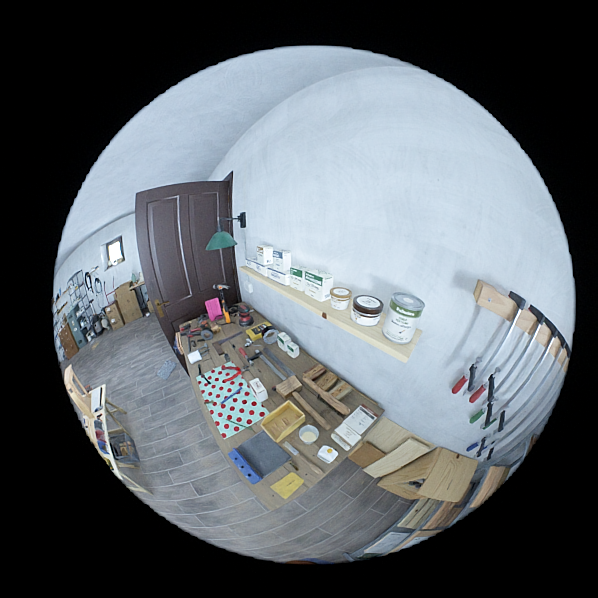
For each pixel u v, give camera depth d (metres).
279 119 0.513
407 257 0.443
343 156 0.440
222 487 0.549
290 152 0.587
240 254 1.391
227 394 0.695
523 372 0.164
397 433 0.654
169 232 0.928
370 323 0.486
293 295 0.662
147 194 0.593
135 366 1.324
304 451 0.489
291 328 1.103
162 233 0.876
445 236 0.334
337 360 0.850
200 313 1.439
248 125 0.660
